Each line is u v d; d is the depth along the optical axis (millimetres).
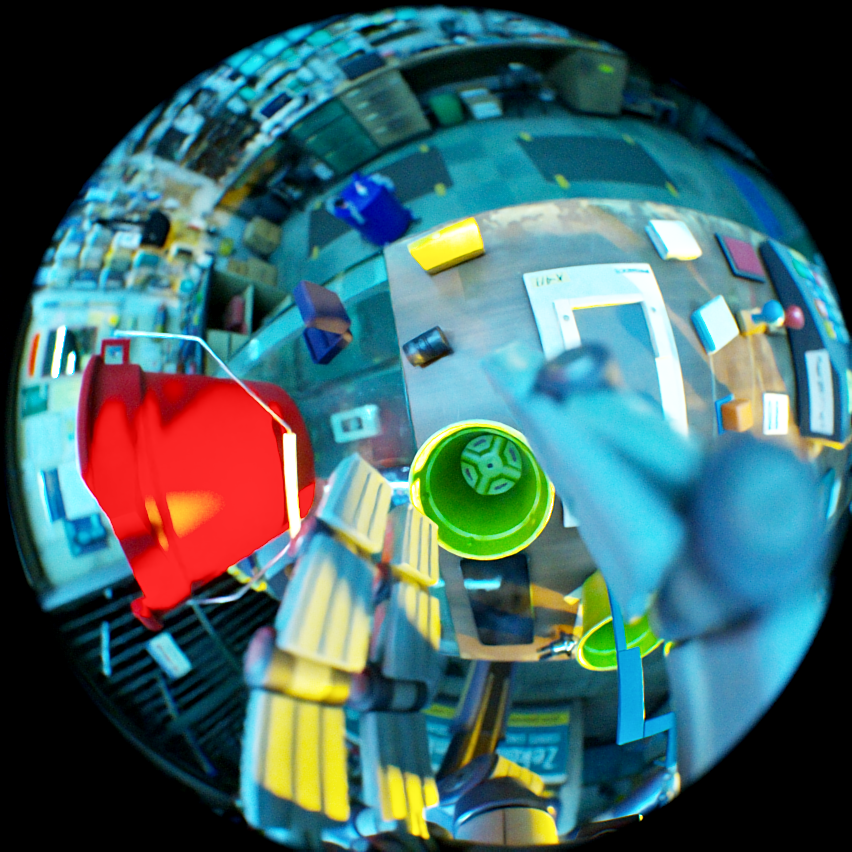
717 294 104
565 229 162
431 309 223
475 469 228
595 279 156
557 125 565
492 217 185
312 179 1295
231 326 1063
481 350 214
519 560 217
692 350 136
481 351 214
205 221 826
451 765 216
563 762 488
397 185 1063
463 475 233
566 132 570
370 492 73
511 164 806
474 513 195
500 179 860
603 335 163
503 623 233
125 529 60
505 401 57
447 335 222
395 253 227
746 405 92
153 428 105
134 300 521
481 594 237
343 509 60
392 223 962
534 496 154
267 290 1230
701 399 139
